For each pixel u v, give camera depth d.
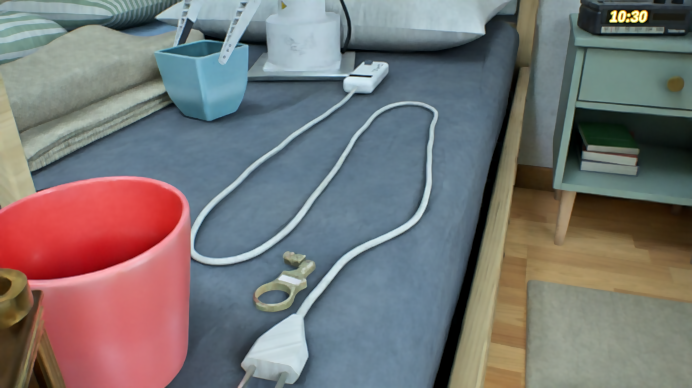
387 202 0.492
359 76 0.805
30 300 0.149
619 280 1.241
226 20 1.105
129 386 0.275
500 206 0.753
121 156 0.603
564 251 1.355
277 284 0.374
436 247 0.449
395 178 0.536
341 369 0.309
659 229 1.441
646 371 0.979
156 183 0.311
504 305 1.170
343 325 0.342
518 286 1.229
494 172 1.006
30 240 0.296
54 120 0.629
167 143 0.638
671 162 1.377
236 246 0.430
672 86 1.080
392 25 0.985
